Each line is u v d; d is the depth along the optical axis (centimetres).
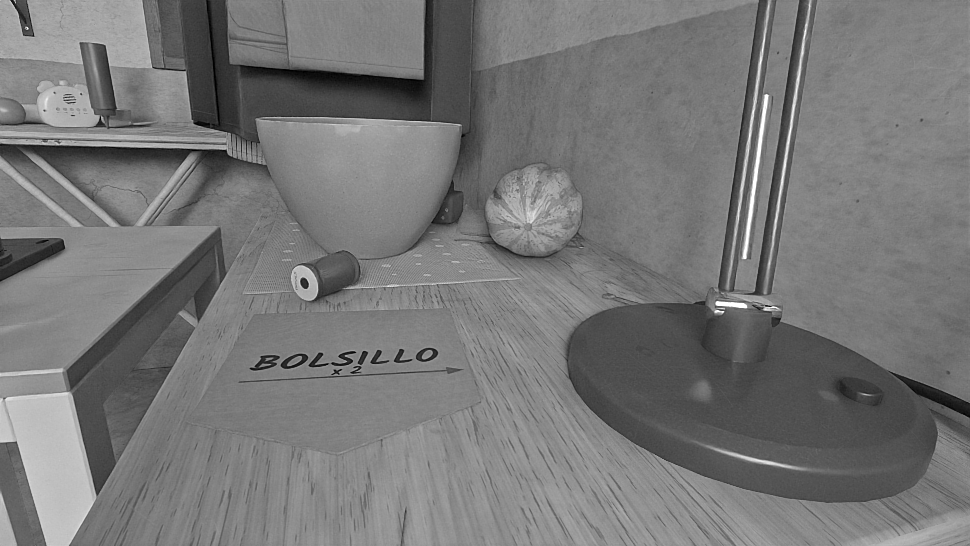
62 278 42.5
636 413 21.1
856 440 19.3
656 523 17.1
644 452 20.8
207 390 23.4
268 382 24.4
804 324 32.4
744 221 25.5
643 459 20.4
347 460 19.4
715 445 19.2
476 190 103.2
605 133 54.6
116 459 131.6
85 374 30.7
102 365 33.1
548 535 16.4
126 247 52.2
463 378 25.7
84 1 140.6
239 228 171.6
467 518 16.9
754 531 17.0
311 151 37.4
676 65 43.2
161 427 20.8
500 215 45.2
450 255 47.9
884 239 27.5
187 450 19.5
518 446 20.8
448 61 84.5
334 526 16.3
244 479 18.2
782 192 24.0
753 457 18.6
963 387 24.3
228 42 71.2
